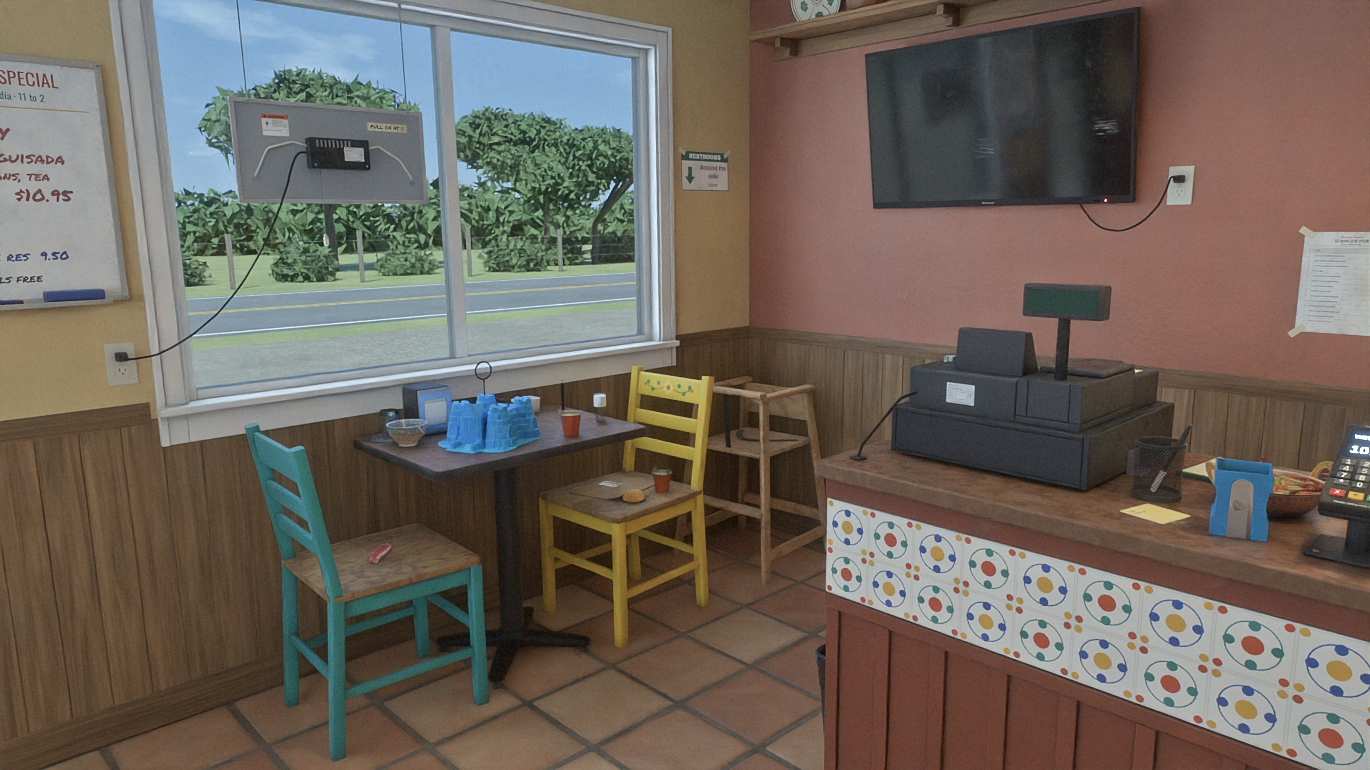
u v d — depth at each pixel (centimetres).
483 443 264.5
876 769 185.0
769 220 392.0
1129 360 289.3
